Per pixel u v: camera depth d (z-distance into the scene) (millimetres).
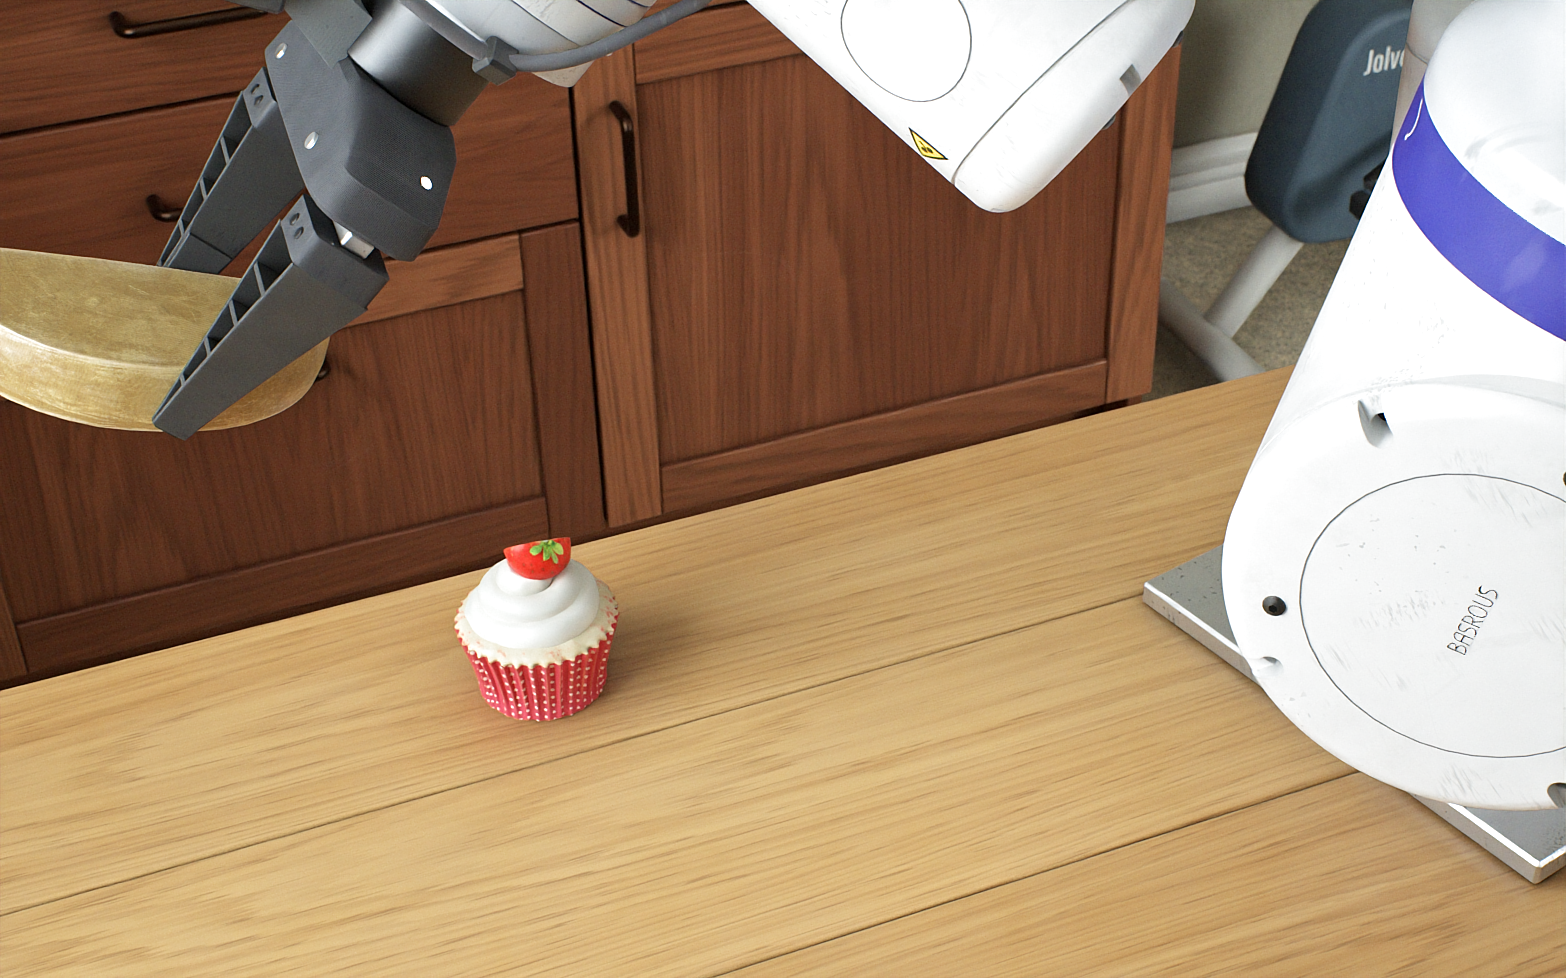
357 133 721
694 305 2123
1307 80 2442
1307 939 875
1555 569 671
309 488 2067
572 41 736
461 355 2054
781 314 2167
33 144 1787
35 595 2017
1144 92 2184
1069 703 987
